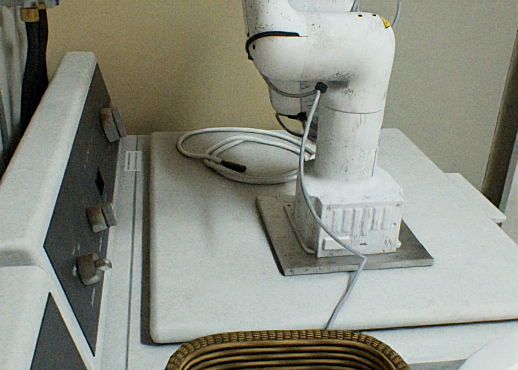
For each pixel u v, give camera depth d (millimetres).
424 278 752
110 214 741
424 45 1883
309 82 809
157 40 1207
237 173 977
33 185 621
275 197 907
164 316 663
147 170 1060
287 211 858
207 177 985
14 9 1020
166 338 647
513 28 1905
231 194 934
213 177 986
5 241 526
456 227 873
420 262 772
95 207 736
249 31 701
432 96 1962
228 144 1096
